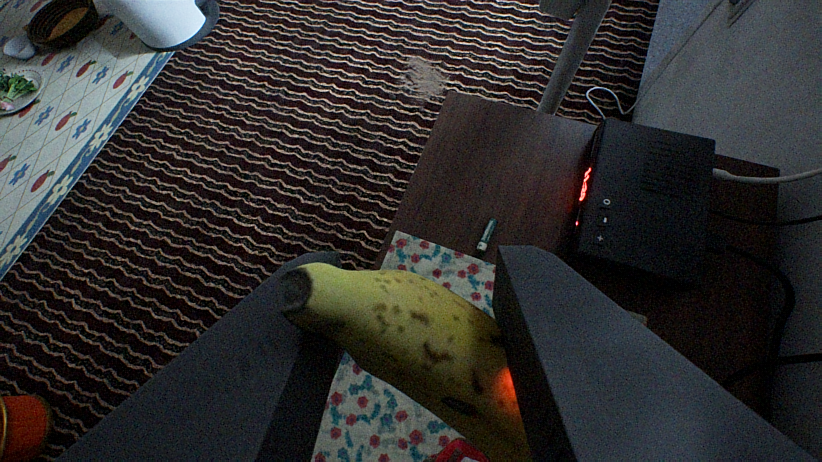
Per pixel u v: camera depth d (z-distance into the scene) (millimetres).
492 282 360
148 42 1258
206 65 1241
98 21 1386
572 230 362
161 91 1220
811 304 315
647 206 335
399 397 332
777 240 373
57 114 1233
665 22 1089
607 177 350
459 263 371
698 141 352
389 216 963
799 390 300
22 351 942
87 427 855
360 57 1176
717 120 562
